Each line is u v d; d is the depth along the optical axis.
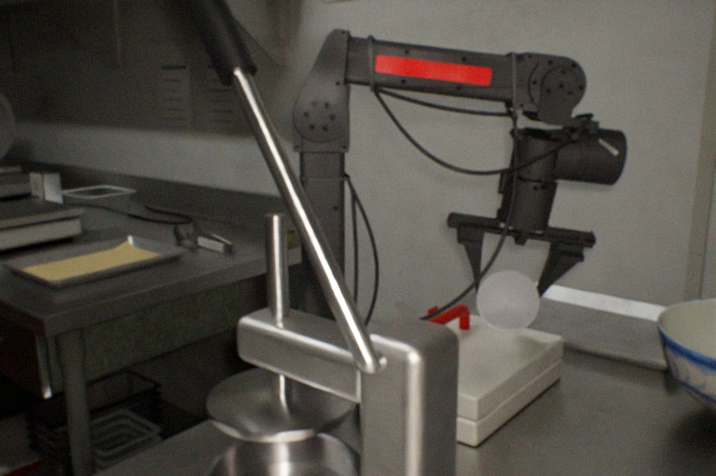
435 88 0.717
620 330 1.102
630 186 1.232
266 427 0.523
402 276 1.611
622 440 0.773
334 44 0.692
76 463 1.339
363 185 1.637
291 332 0.526
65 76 2.439
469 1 1.369
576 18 1.239
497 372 0.811
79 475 1.345
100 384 1.962
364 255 1.676
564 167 0.733
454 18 1.398
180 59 1.999
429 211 1.527
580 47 1.244
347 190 1.673
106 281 1.401
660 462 0.728
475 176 1.434
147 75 2.119
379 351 0.449
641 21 1.169
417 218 1.552
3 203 1.821
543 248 1.365
